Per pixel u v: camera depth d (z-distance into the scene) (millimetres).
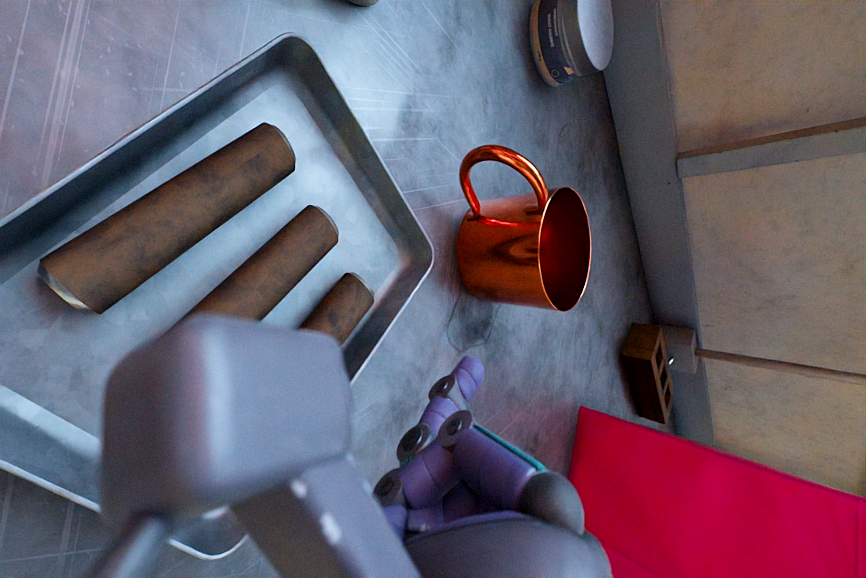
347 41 235
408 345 282
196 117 172
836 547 311
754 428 842
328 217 203
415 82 276
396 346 274
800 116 460
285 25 207
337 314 209
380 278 256
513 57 363
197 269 179
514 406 392
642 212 611
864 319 561
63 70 147
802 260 562
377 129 254
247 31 193
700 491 385
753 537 348
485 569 55
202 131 177
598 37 368
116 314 159
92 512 159
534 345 416
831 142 410
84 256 135
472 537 61
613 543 428
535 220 255
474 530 62
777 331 659
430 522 87
